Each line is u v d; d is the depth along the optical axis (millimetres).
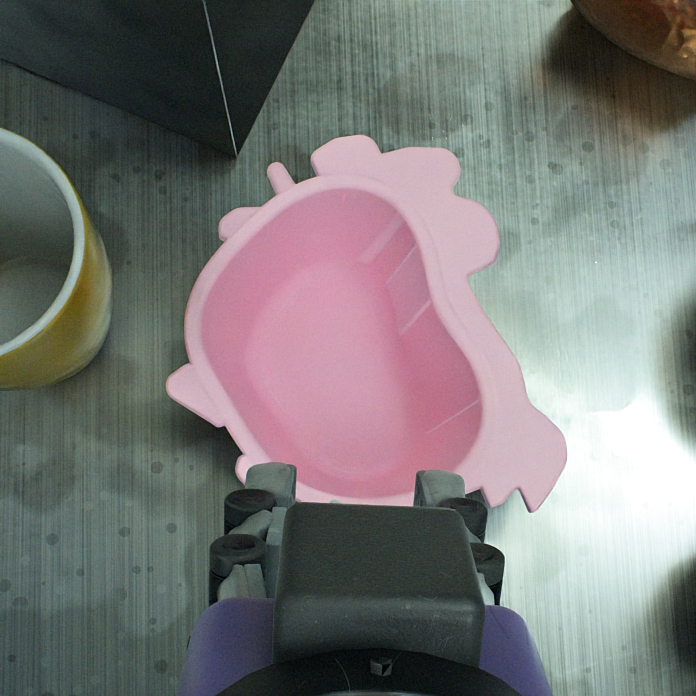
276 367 455
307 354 457
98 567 442
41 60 455
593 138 499
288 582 155
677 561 469
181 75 414
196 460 454
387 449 454
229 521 257
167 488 451
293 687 148
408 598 154
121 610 440
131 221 469
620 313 486
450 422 430
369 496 402
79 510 445
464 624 155
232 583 225
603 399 478
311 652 154
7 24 433
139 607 441
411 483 414
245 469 395
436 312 414
